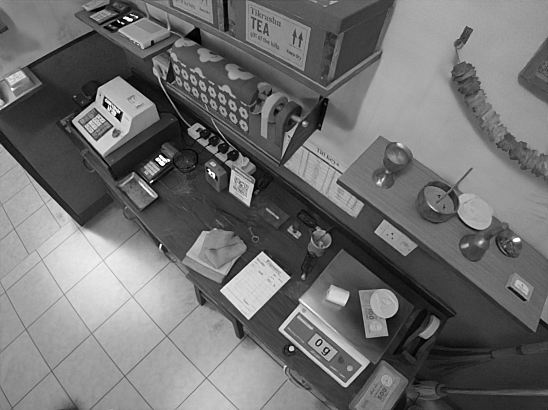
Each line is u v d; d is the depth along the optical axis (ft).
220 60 2.719
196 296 5.509
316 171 3.324
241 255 3.541
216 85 2.760
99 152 3.747
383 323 2.883
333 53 1.430
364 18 1.426
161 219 3.700
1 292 5.638
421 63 1.759
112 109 3.872
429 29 1.576
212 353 5.497
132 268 6.195
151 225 3.651
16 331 5.289
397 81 1.969
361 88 2.221
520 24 1.226
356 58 1.687
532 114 1.461
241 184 3.672
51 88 4.158
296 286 3.399
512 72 1.404
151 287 6.031
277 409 5.075
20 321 5.398
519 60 1.339
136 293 5.943
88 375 5.071
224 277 3.387
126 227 6.647
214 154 4.024
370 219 3.237
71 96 4.533
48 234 6.409
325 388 2.881
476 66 1.528
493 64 1.452
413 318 3.277
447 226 2.000
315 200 3.768
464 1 1.340
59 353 5.199
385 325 2.874
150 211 3.744
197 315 5.830
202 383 5.215
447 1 1.400
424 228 1.980
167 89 4.585
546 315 2.236
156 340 5.528
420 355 3.074
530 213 1.840
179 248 3.531
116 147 3.784
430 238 1.945
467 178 2.064
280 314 3.235
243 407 5.058
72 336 5.390
